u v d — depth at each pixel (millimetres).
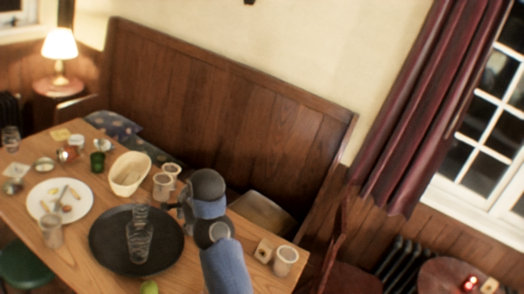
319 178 1753
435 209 1576
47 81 2120
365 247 1842
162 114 2051
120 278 946
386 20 1372
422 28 1266
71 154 1281
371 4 1373
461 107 1230
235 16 1661
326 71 1576
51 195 1122
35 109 2288
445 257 1527
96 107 2129
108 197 1235
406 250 1597
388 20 1369
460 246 1591
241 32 1681
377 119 1504
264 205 1737
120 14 1967
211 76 1800
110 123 1955
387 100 1447
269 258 1205
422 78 1290
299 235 1512
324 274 1302
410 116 1446
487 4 1110
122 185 1312
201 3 1710
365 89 1528
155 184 1284
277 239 1336
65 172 1264
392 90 1420
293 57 1618
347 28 1458
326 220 1884
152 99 2042
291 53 1615
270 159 1836
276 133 1762
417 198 1473
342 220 1214
